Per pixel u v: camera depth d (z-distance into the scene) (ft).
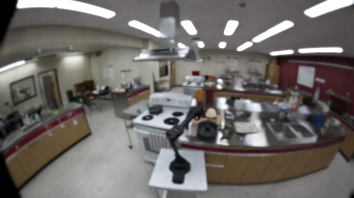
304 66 10.782
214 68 24.184
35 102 5.940
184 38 13.474
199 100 6.143
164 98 6.175
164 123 4.811
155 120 5.090
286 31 5.567
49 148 3.342
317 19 2.071
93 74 16.517
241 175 3.852
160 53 4.591
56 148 3.952
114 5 3.751
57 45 3.634
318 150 2.520
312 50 6.913
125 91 10.345
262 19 5.125
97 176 4.113
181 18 6.823
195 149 3.907
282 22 4.485
